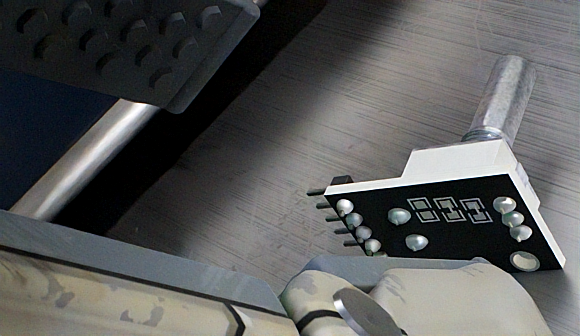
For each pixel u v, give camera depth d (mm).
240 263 199
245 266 198
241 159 217
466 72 204
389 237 173
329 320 91
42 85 191
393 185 165
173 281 81
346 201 169
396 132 202
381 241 174
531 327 123
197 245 207
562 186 178
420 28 217
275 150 214
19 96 189
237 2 141
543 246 165
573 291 165
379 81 213
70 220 229
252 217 205
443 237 170
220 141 223
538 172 182
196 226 211
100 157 204
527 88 178
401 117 204
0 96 188
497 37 206
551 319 164
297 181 206
